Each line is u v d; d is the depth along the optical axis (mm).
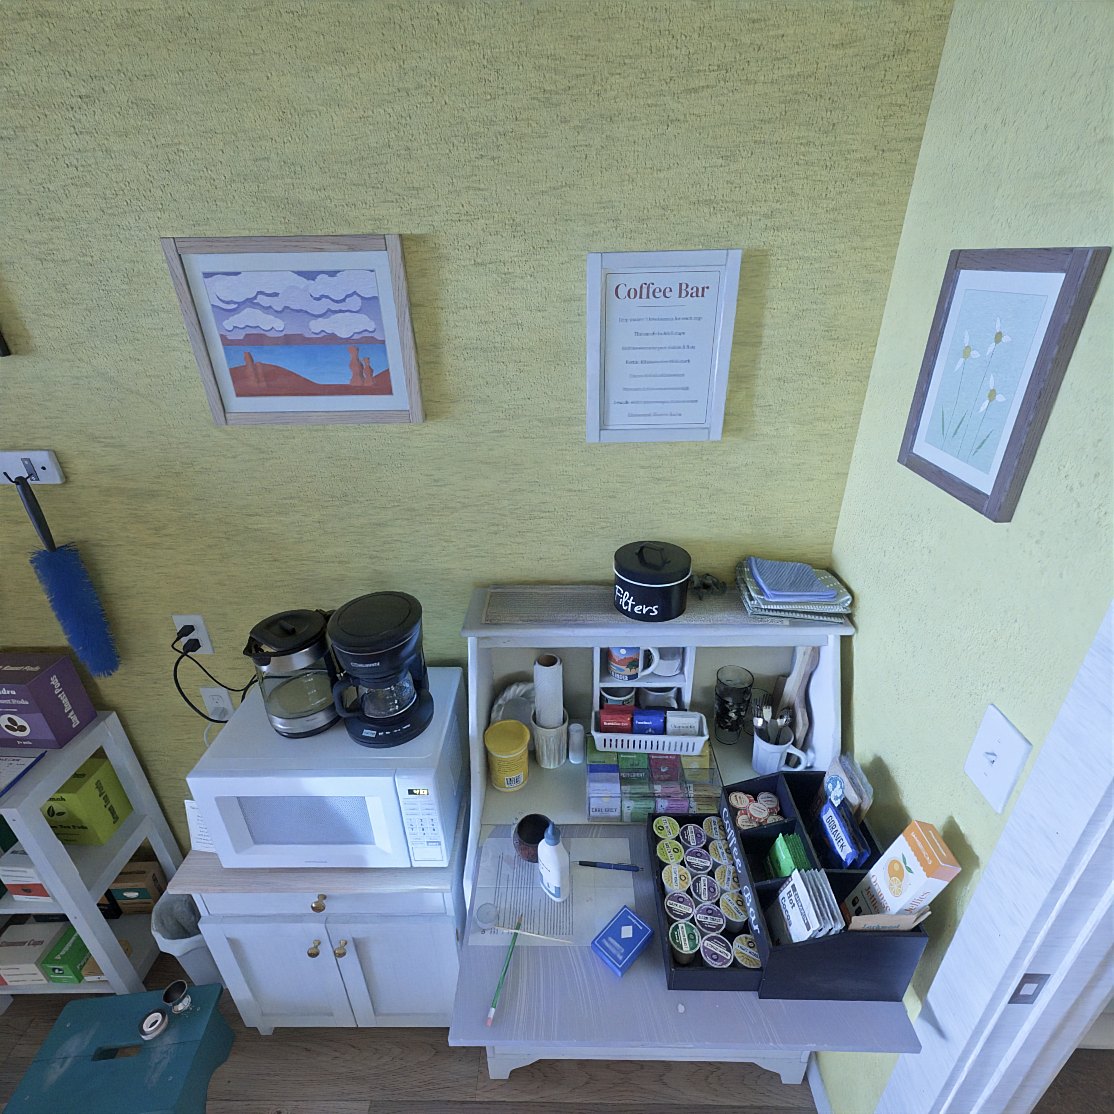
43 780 1335
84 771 1545
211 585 1381
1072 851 675
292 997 1465
